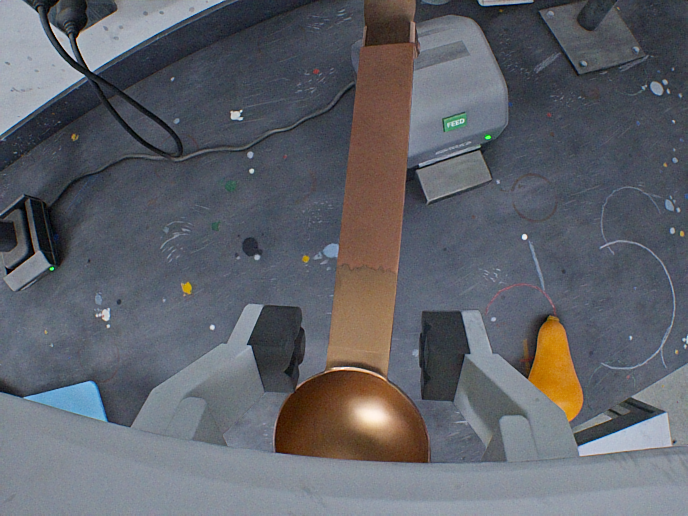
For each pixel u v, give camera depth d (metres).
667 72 0.419
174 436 0.060
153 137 0.483
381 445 0.103
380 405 0.104
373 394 0.104
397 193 0.095
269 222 0.451
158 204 0.470
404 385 0.415
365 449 0.104
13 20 0.318
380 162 0.098
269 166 0.459
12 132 0.451
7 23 0.318
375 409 0.106
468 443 0.399
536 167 0.426
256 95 0.473
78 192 0.488
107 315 0.461
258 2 0.446
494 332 0.411
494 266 0.419
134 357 0.451
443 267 0.425
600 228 0.409
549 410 0.060
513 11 0.451
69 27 0.280
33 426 0.051
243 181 0.461
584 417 0.387
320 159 0.453
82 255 0.476
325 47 0.471
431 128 0.327
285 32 0.480
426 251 0.429
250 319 0.090
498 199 0.426
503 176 0.429
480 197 0.429
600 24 0.430
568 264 0.409
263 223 0.452
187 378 0.072
